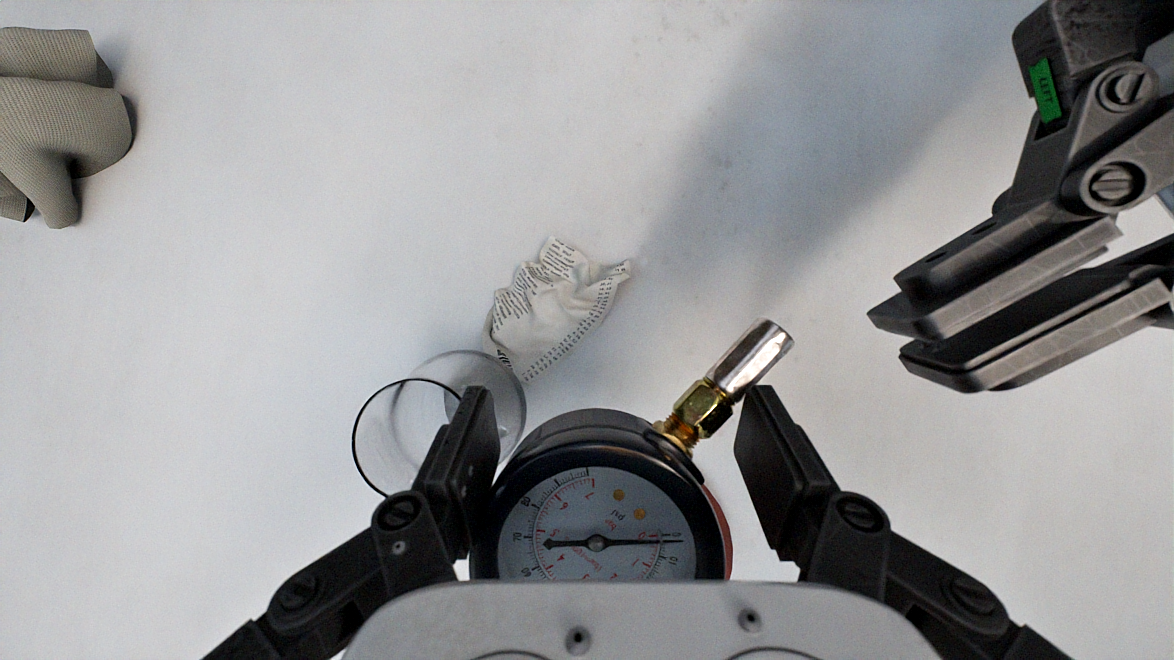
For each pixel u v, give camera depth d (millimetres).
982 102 288
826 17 290
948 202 285
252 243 279
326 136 282
